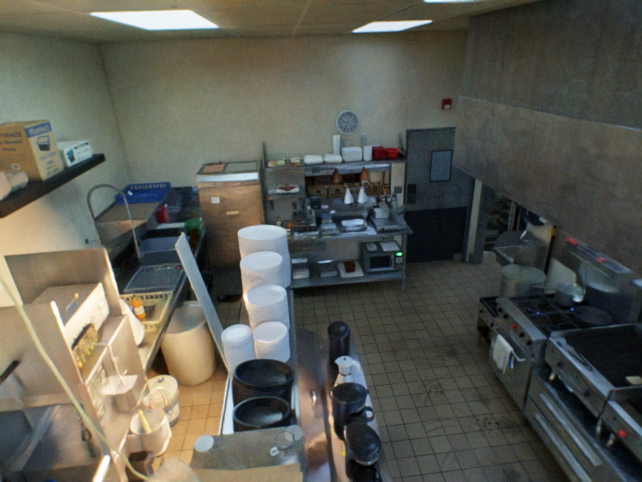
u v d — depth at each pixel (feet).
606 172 6.391
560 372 9.656
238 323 8.096
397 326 15.750
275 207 18.175
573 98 7.078
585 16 6.658
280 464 4.115
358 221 17.486
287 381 5.631
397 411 11.967
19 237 9.801
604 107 6.412
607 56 6.276
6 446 7.616
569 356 9.390
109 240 13.979
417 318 16.183
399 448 10.832
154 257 15.047
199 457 4.224
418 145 17.908
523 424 11.383
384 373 13.429
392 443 10.980
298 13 8.398
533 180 8.311
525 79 8.422
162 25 9.745
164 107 16.001
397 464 10.408
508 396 12.331
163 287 13.009
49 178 9.507
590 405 8.725
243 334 6.169
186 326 14.084
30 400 6.770
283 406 5.326
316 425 7.732
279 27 11.589
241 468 4.091
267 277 7.935
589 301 11.505
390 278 17.670
